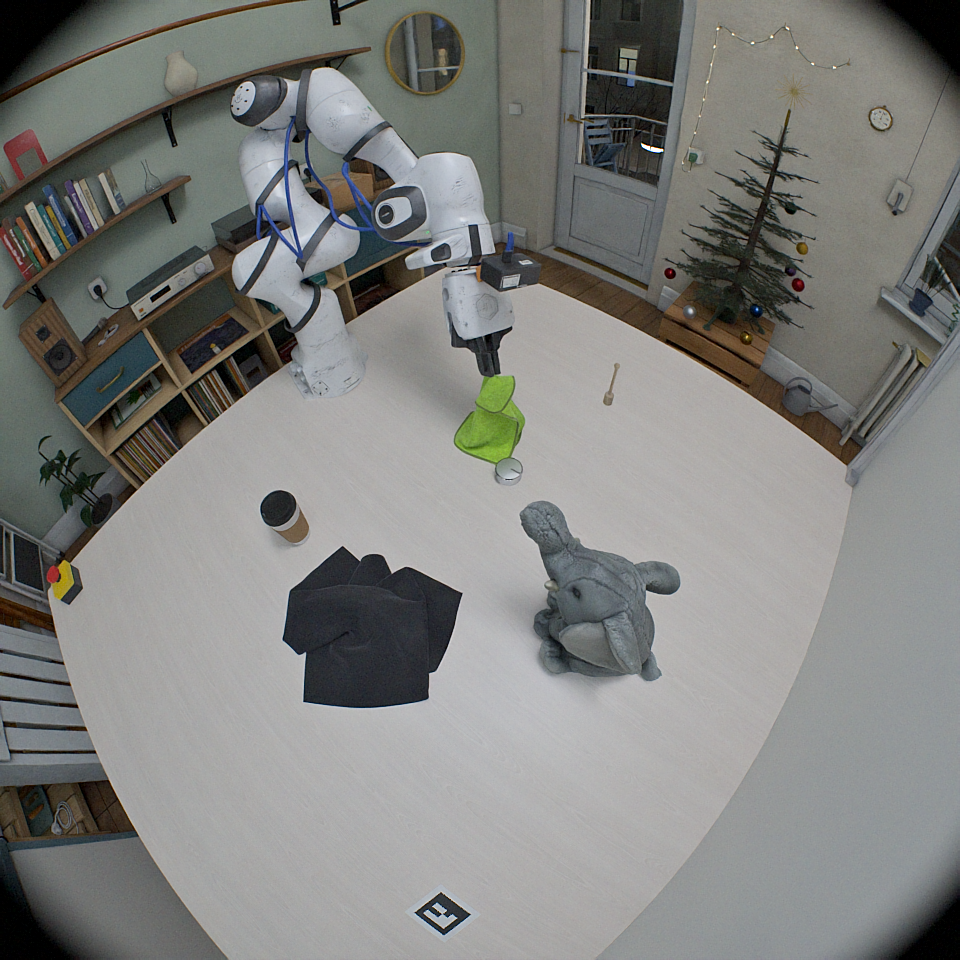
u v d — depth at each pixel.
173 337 1.572
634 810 0.452
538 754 0.513
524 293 1.104
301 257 0.615
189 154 1.060
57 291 0.952
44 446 1.217
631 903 0.363
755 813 0.357
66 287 0.979
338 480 0.776
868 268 1.196
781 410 1.889
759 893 0.226
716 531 0.693
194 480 0.790
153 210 1.110
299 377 0.931
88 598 0.625
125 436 1.278
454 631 0.620
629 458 0.786
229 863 0.384
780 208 1.367
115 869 0.436
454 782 0.493
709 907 0.265
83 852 0.396
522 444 0.809
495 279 0.492
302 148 1.430
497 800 0.476
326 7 0.902
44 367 0.866
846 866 0.164
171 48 0.652
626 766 0.492
